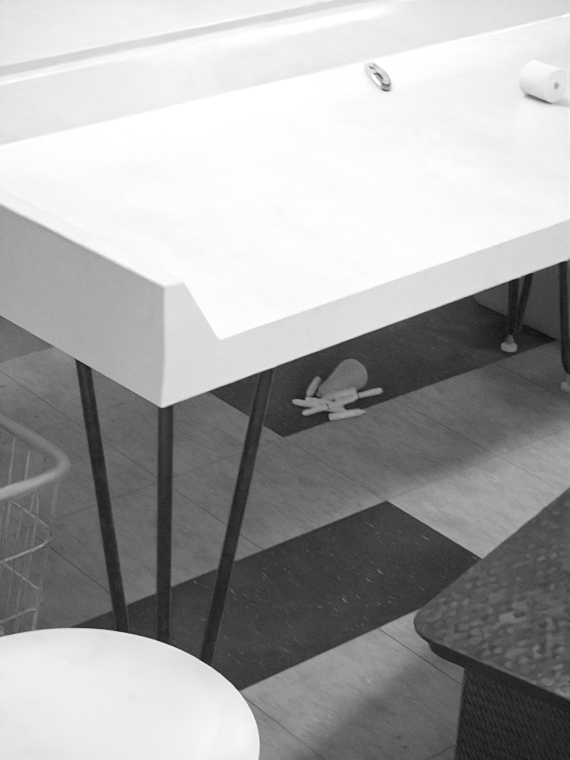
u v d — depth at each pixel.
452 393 3.888
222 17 3.045
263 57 2.989
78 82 2.754
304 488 3.494
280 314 2.181
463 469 3.592
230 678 2.935
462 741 2.690
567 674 2.313
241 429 3.695
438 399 3.859
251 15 3.068
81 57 2.845
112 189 2.526
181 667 2.010
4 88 2.671
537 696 2.322
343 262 2.334
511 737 2.509
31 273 2.217
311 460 3.594
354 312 2.258
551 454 3.666
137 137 2.725
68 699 1.951
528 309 4.192
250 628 3.064
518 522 3.420
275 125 2.807
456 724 2.856
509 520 3.425
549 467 3.617
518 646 2.364
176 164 2.629
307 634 3.057
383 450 3.646
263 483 3.503
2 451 3.565
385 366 3.989
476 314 4.262
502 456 3.648
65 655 2.021
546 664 2.331
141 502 3.417
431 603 2.445
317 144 2.737
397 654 3.018
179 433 3.667
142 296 2.071
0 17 3.267
